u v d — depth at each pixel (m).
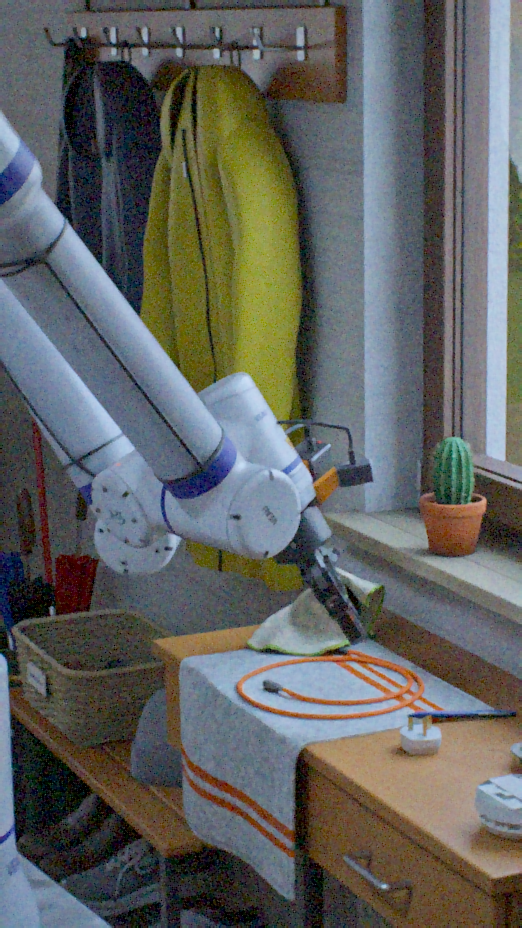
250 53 3.281
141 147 3.546
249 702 2.643
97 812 3.908
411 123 3.032
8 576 4.131
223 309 3.243
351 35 3.008
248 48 3.239
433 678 2.744
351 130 3.038
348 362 3.124
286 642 2.867
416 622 3.011
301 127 3.188
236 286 3.109
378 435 3.108
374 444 3.108
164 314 3.428
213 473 2.197
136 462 2.328
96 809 3.908
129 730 3.627
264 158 3.134
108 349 2.065
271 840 2.584
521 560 2.839
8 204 1.971
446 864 2.233
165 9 3.585
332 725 2.566
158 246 3.400
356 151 3.031
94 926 2.069
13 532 4.761
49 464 4.473
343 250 3.101
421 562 2.850
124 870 3.667
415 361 3.110
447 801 2.327
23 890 2.030
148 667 3.602
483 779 2.392
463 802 2.324
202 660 2.831
